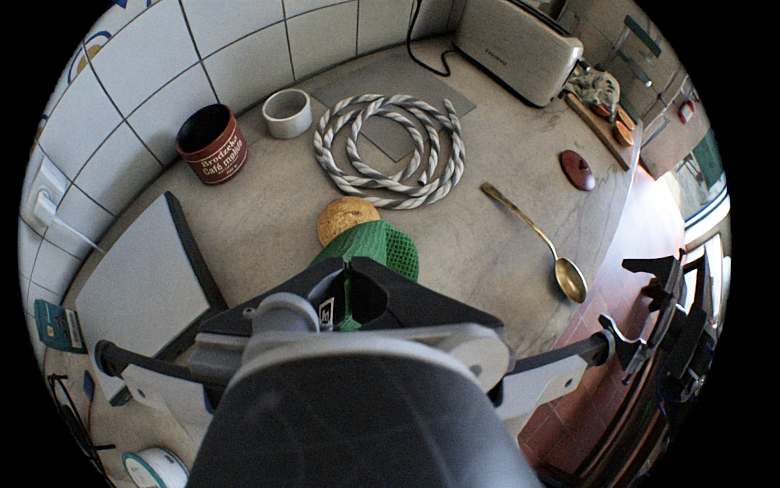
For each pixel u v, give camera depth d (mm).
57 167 141
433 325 73
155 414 236
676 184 1939
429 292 96
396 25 432
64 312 190
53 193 138
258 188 354
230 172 338
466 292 329
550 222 372
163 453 199
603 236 376
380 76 437
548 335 316
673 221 1650
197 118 302
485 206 369
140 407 233
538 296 333
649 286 1232
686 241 1547
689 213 1828
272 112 379
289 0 261
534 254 352
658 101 442
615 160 453
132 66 170
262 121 392
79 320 212
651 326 1238
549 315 326
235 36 262
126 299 240
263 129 386
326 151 351
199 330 63
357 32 402
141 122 252
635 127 511
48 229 164
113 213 310
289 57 366
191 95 294
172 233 274
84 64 84
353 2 327
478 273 338
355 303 125
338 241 234
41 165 89
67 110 105
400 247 319
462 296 327
